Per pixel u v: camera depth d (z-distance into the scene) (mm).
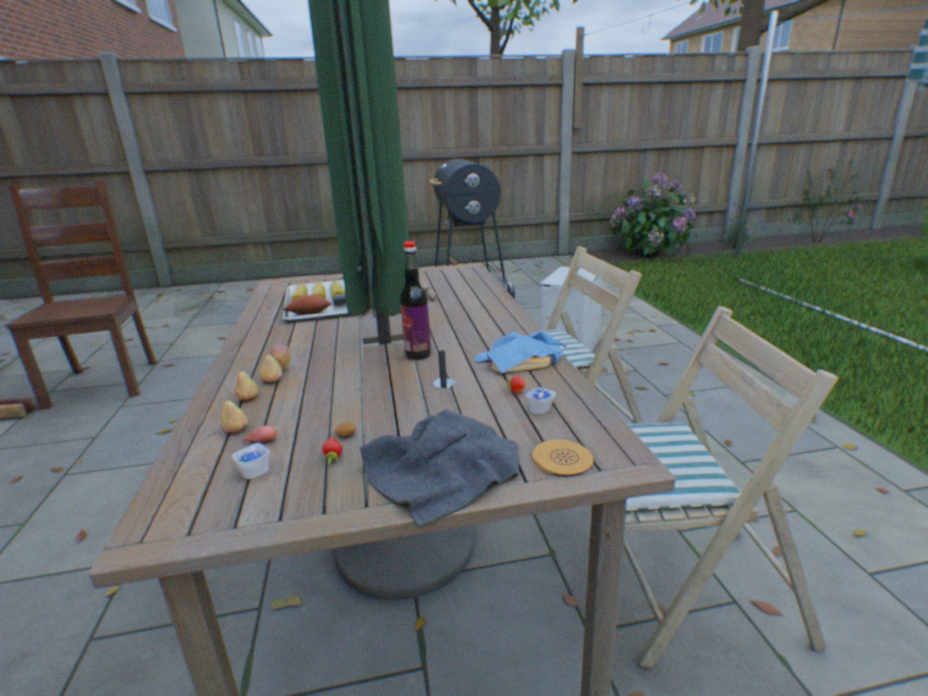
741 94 5394
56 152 4410
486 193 4066
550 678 1382
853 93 5639
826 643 1451
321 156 4786
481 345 1491
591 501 906
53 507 2072
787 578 1425
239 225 4889
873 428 2410
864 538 1799
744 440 2350
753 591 1613
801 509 1937
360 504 884
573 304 2967
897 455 2220
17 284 4683
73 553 1844
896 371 2918
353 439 1066
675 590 1624
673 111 5317
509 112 5008
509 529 1884
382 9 1202
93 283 4801
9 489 2185
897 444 2291
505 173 5203
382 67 1246
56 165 4413
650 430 1538
